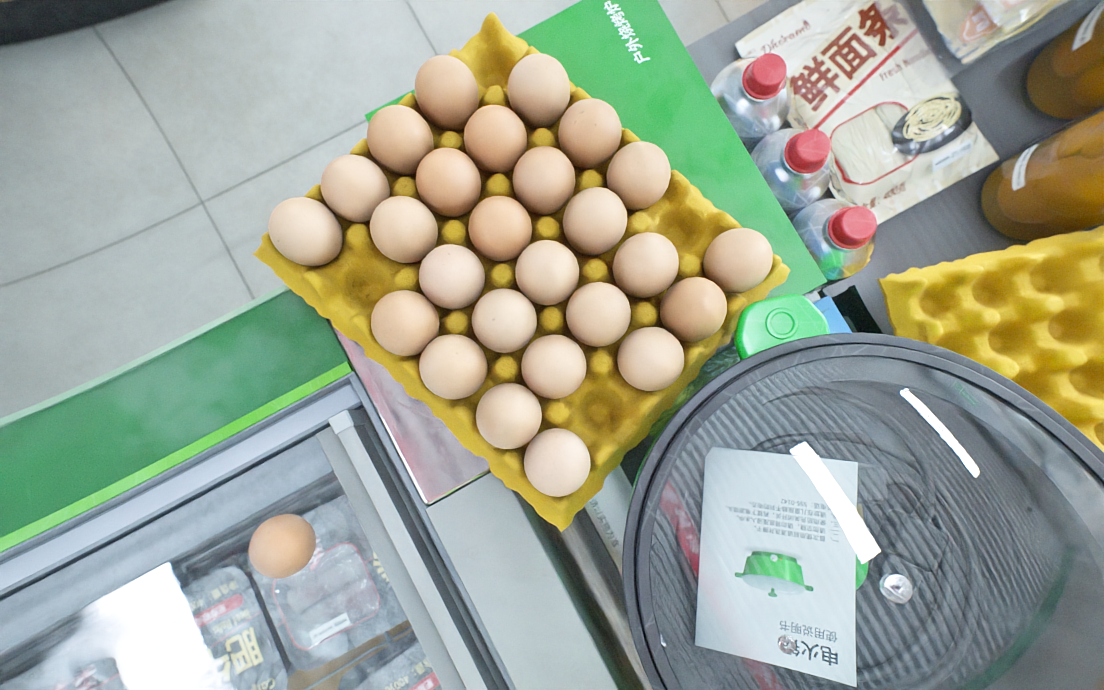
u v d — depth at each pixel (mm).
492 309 382
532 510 487
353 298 434
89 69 1350
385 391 442
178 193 1325
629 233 423
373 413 448
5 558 451
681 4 1365
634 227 418
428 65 405
